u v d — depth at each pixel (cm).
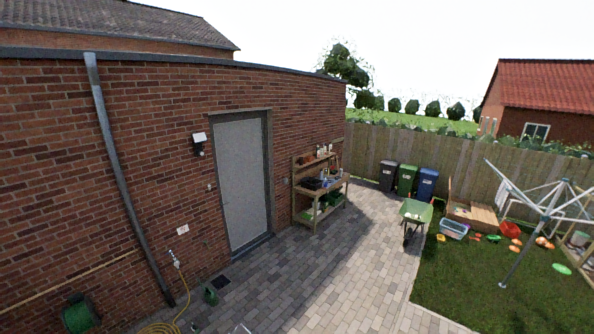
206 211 254.6
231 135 273.5
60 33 507.0
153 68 162.7
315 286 273.4
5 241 105.9
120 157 161.4
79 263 148.3
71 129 126.8
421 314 218.5
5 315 109.3
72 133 127.9
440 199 506.7
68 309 134.2
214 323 215.1
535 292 220.4
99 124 138.0
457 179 463.1
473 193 445.0
